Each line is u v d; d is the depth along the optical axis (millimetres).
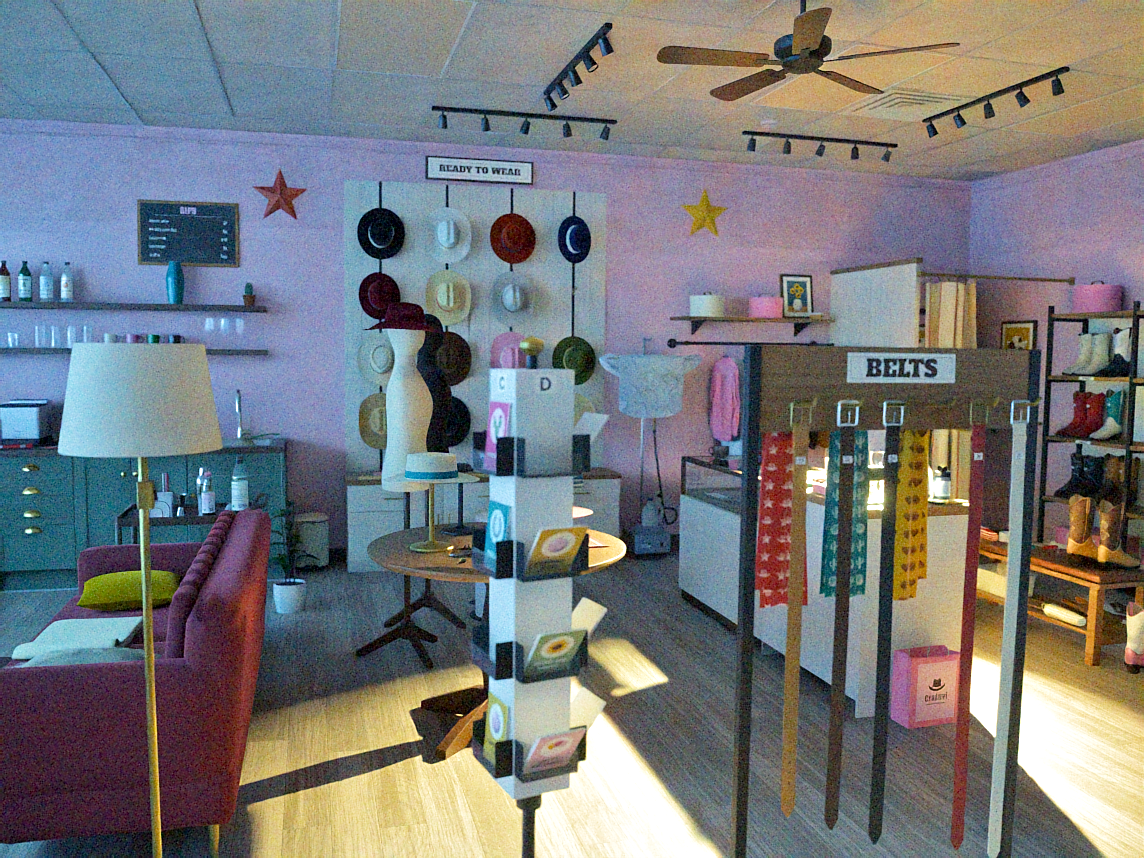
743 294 7519
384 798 3213
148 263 6341
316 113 5977
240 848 2864
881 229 7794
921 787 3324
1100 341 6498
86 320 6287
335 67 4983
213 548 3455
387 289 6629
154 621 3718
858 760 3551
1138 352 6351
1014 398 2337
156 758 2371
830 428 2207
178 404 2198
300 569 6538
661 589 6147
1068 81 5030
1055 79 4813
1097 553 4855
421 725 3856
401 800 3201
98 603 3767
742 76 5090
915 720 3861
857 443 2319
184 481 5986
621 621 5402
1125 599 5939
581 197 7089
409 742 3685
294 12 4169
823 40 3664
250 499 6109
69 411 2170
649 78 5155
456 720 3915
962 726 2304
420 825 3031
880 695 2228
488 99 5624
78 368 2164
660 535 7013
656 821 3076
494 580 2101
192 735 2645
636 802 3208
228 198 6457
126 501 5904
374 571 6557
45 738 2543
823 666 4239
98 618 3691
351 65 4952
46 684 2545
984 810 3148
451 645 4923
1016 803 3197
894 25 4245
